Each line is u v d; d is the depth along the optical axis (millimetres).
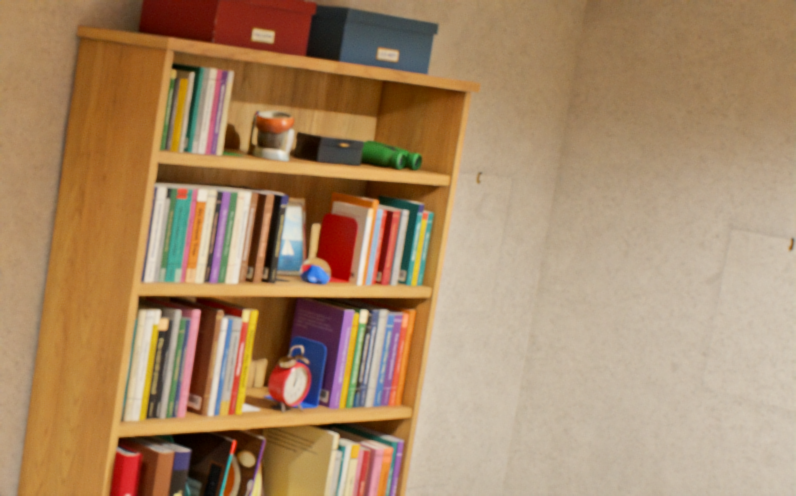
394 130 4216
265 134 3715
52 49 3587
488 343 4787
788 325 4332
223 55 3493
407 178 3980
